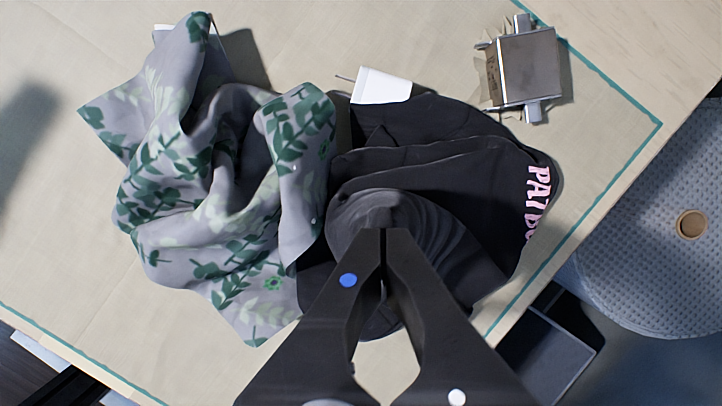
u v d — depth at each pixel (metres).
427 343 0.123
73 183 0.322
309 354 0.122
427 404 0.109
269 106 0.271
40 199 0.323
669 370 0.775
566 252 0.341
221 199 0.258
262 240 0.301
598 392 0.873
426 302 0.136
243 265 0.323
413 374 0.353
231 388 0.350
